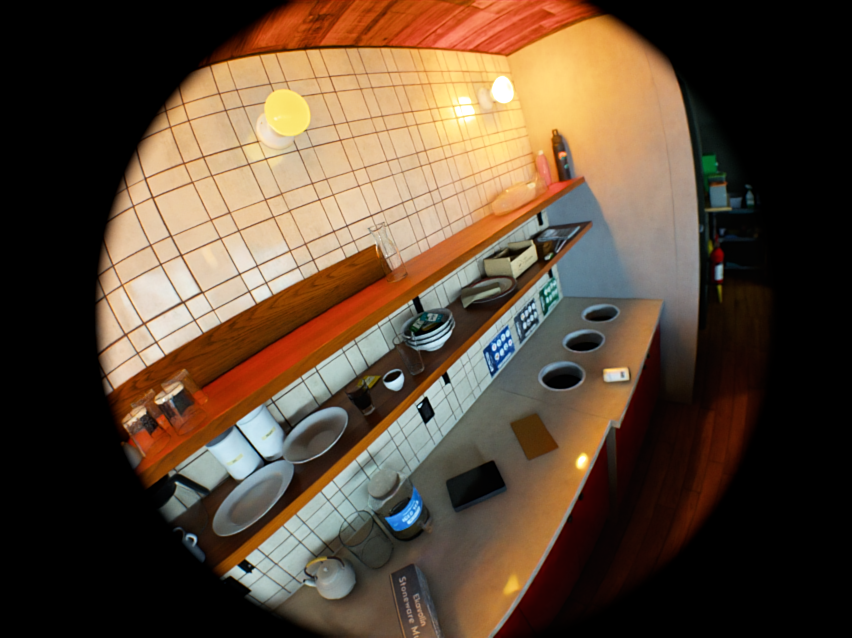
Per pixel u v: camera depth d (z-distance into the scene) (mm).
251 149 812
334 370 1043
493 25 1178
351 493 1112
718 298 2745
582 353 1625
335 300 989
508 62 1665
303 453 791
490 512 1033
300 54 870
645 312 1731
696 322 1693
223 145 759
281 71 839
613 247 1841
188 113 680
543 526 923
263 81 807
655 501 1521
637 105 1364
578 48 1389
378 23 893
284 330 882
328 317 897
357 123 1040
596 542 1467
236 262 813
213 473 783
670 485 1558
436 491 1187
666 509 1451
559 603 1133
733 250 3128
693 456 1639
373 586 910
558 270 2193
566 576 1122
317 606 876
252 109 799
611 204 1720
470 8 970
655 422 1969
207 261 761
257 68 787
